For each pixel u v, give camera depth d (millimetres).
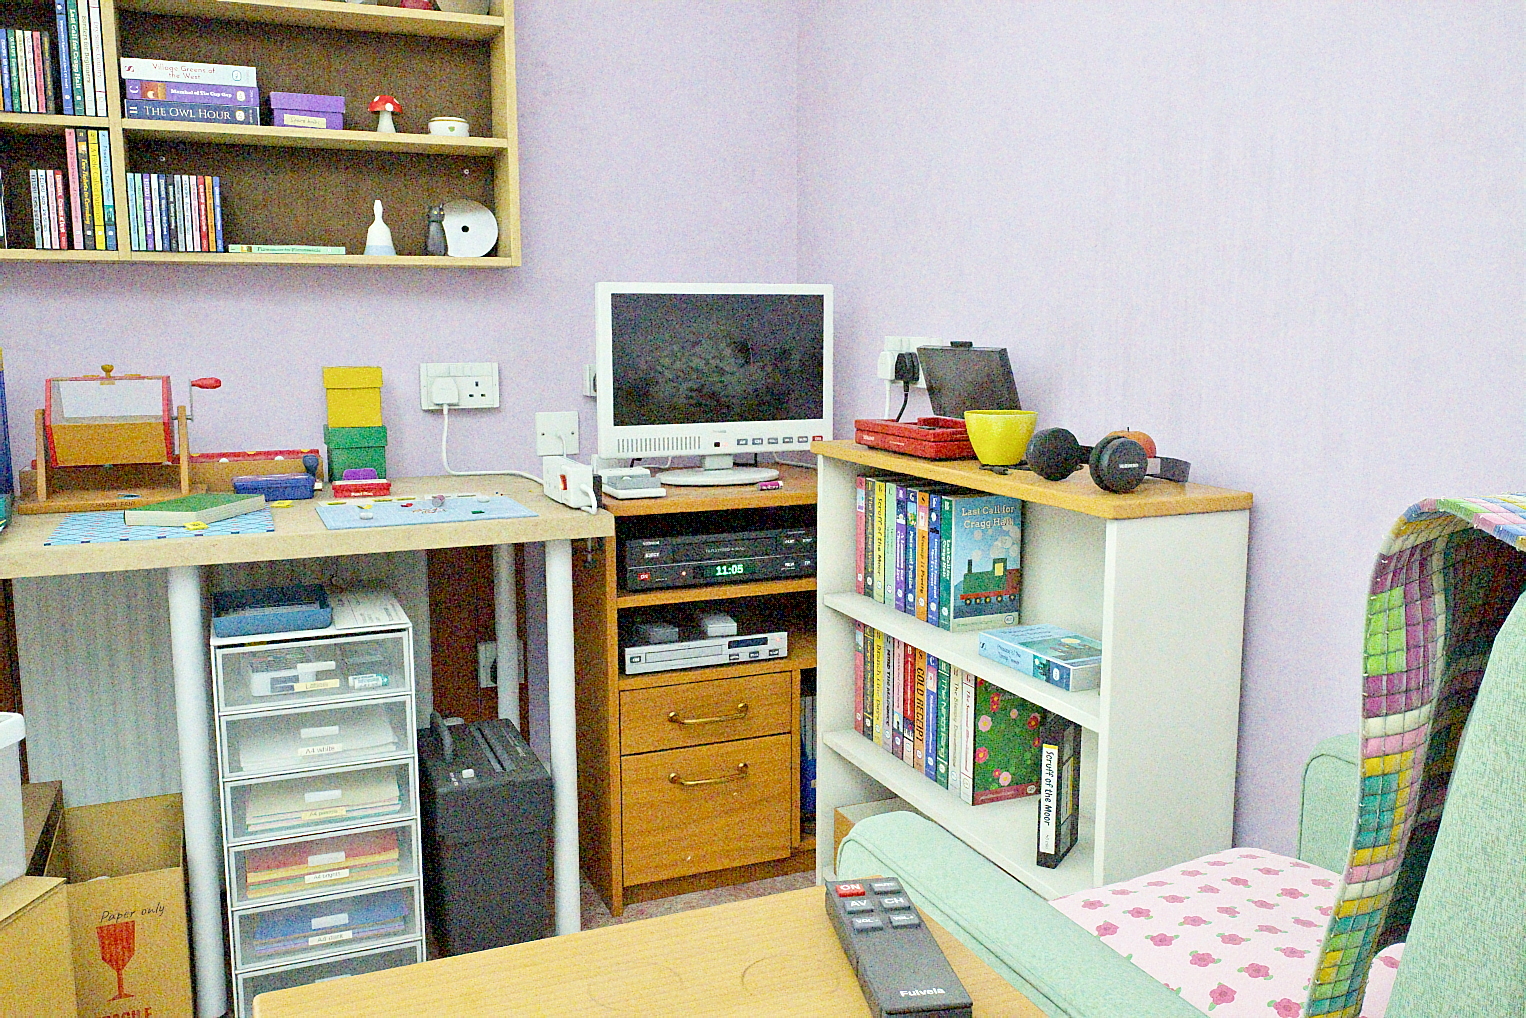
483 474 2382
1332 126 1372
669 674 2159
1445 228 1253
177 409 2028
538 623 2550
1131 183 1679
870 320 2379
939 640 1829
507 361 2457
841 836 2145
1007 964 860
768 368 2340
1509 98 1184
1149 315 1661
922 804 1866
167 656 2193
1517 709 609
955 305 2100
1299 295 1428
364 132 2167
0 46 1942
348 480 2136
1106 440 1464
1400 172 1297
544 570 2541
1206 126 1546
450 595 2462
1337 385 1386
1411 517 647
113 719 2173
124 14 2125
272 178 2246
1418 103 1273
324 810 1820
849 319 2458
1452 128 1240
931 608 1919
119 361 2195
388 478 2339
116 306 2182
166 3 2072
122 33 2127
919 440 1825
